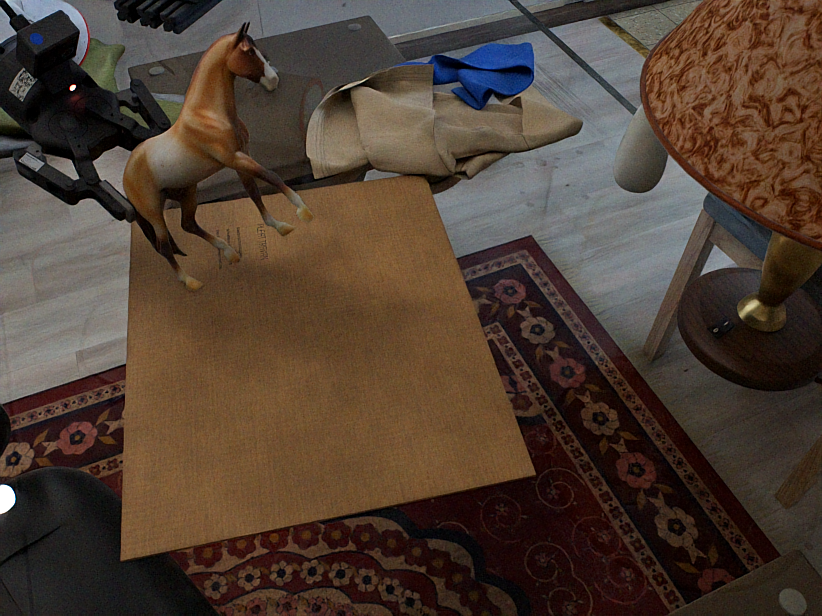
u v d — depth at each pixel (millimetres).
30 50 562
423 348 735
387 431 673
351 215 863
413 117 944
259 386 705
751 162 474
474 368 719
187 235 841
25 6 700
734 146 482
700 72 511
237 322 757
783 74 456
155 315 763
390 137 929
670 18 2697
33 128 626
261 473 645
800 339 711
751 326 719
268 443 664
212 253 822
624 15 2710
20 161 607
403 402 693
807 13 445
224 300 776
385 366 721
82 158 621
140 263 812
